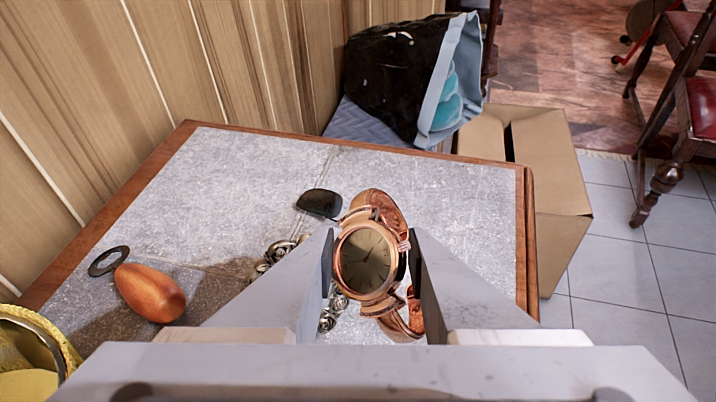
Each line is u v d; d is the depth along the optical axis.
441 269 0.137
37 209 0.445
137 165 0.581
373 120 1.285
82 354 0.379
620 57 2.416
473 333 0.093
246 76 0.835
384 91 1.205
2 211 0.409
